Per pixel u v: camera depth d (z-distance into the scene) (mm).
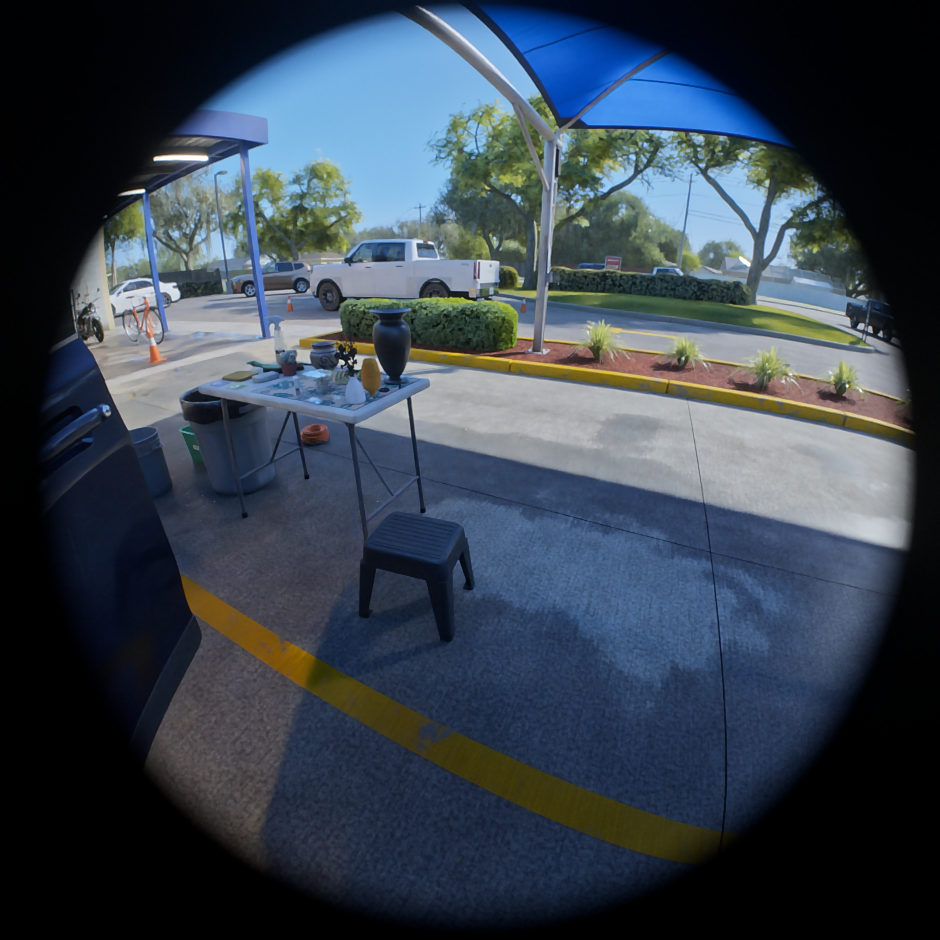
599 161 17575
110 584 605
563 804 938
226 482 2201
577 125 4599
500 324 5553
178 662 813
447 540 1410
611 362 5225
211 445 2081
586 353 5700
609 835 863
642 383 4382
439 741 1090
